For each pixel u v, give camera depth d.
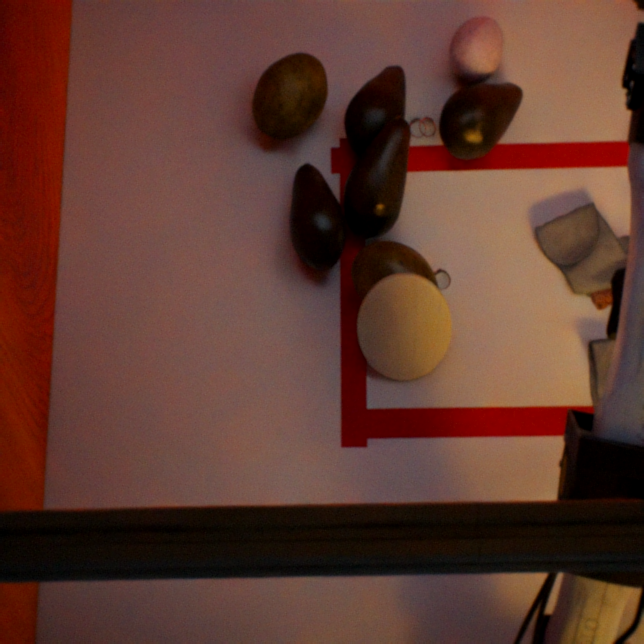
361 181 1.612
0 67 1.347
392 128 1.619
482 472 1.556
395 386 1.591
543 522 0.616
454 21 1.762
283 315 1.621
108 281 1.635
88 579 0.622
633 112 1.093
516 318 1.621
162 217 1.665
